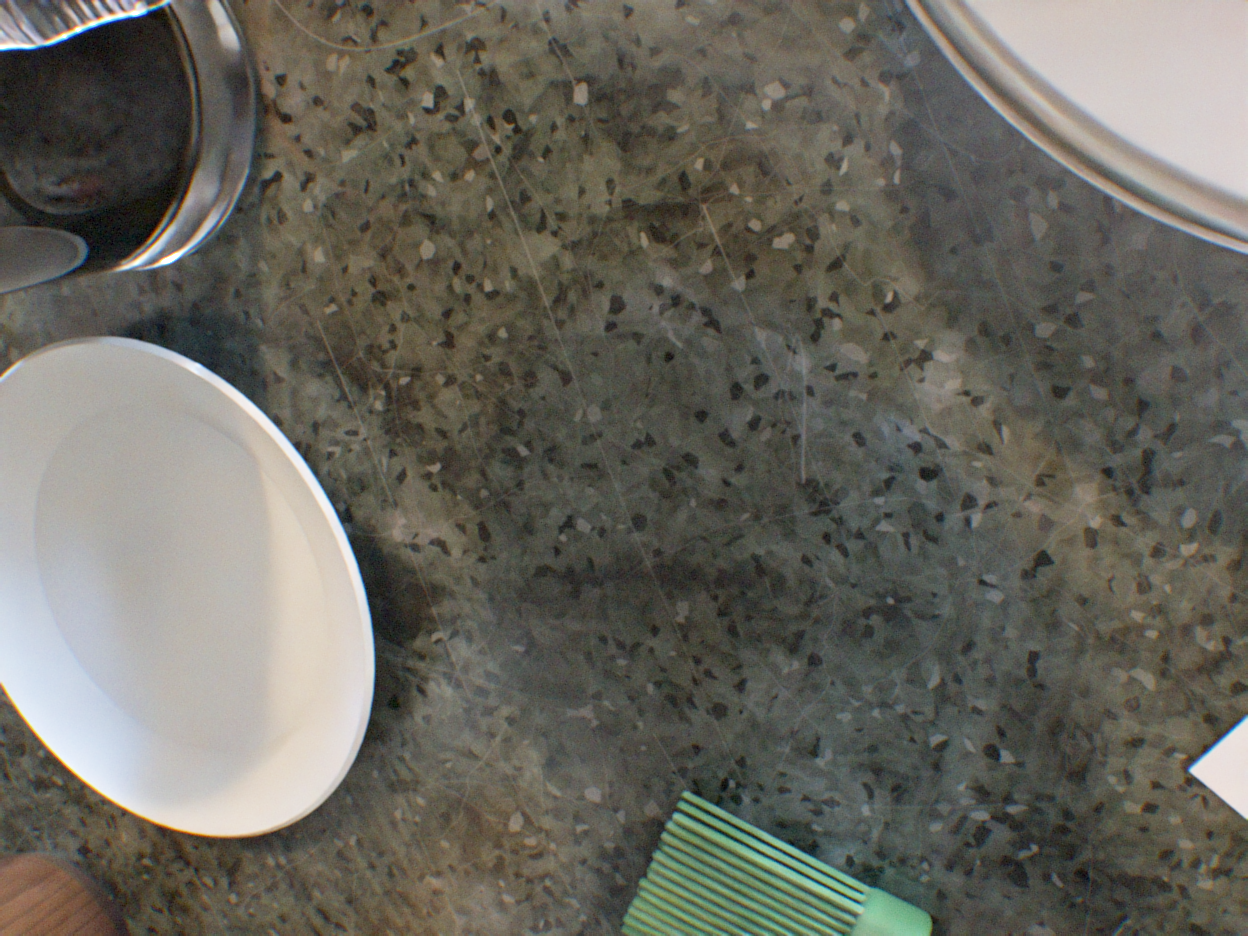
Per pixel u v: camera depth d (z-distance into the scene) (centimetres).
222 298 27.4
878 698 24.7
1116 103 13.8
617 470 25.3
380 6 24.2
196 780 30.5
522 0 23.2
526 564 26.6
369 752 29.6
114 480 29.2
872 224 22.2
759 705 25.7
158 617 29.9
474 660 27.8
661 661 26.1
